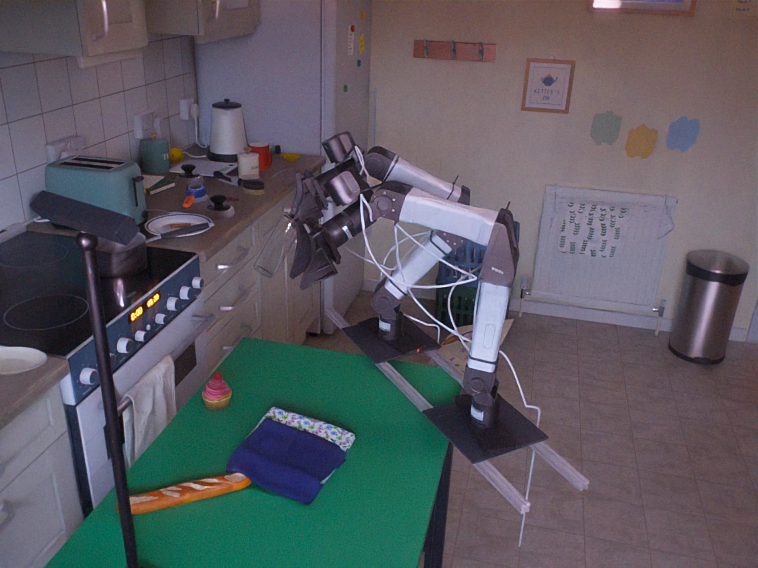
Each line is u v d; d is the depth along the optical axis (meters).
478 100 3.394
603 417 2.888
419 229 3.727
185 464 1.413
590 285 3.527
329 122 2.964
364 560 1.201
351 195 1.386
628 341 3.488
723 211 3.316
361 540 1.242
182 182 2.544
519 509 1.314
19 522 1.424
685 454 2.683
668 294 3.534
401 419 1.575
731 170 3.238
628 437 2.769
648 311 3.505
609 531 2.302
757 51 3.028
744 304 3.460
